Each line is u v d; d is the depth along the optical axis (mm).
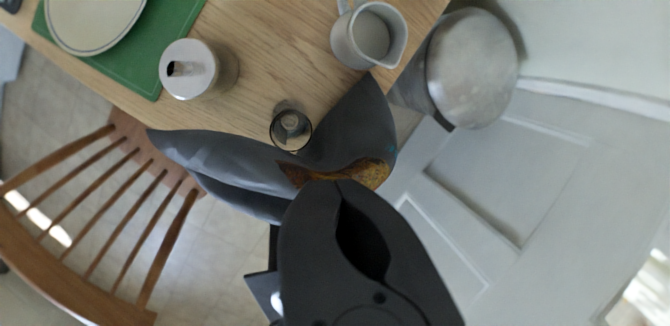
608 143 373
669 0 108
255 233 1250
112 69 258
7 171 842
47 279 241
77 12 212
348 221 131
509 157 657
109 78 266
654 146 260
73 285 276
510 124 703
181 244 1207
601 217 337
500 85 489
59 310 1149
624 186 309
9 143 801
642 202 259
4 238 203
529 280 426
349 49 240
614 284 253
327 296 77
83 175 977
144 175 1045
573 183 431
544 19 381
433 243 763
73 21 214
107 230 1104
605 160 370
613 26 240
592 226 349
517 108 687
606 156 370
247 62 298
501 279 490
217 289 1354
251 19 279
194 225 1180
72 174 384
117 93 276
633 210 273
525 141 624
